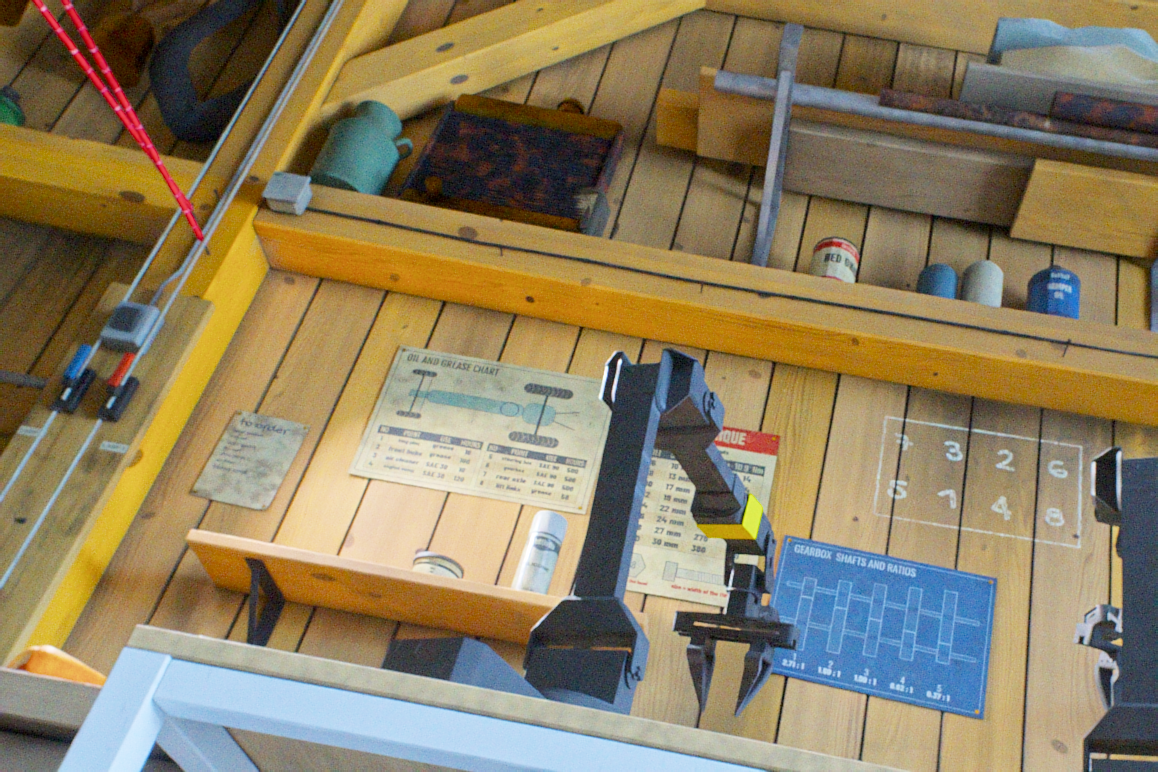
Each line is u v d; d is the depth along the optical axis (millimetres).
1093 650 2199
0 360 2411
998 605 2238
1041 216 2647
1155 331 2608
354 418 2385
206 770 816
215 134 2739
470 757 701
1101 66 2581
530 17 2878
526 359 2487
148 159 2531
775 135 2494
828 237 2561
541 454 2360
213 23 2877
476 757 700
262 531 2238
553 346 2510
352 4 2828
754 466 2373
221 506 2261
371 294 2557
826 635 2179
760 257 2610
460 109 2766
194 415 2366
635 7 2976
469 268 2449
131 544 2208
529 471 2337
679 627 1388
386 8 2937
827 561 2265
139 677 714
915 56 3071
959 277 2679
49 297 2501
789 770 704
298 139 2601
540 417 2407
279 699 713
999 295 2525
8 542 2013
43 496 2062
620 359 1113
